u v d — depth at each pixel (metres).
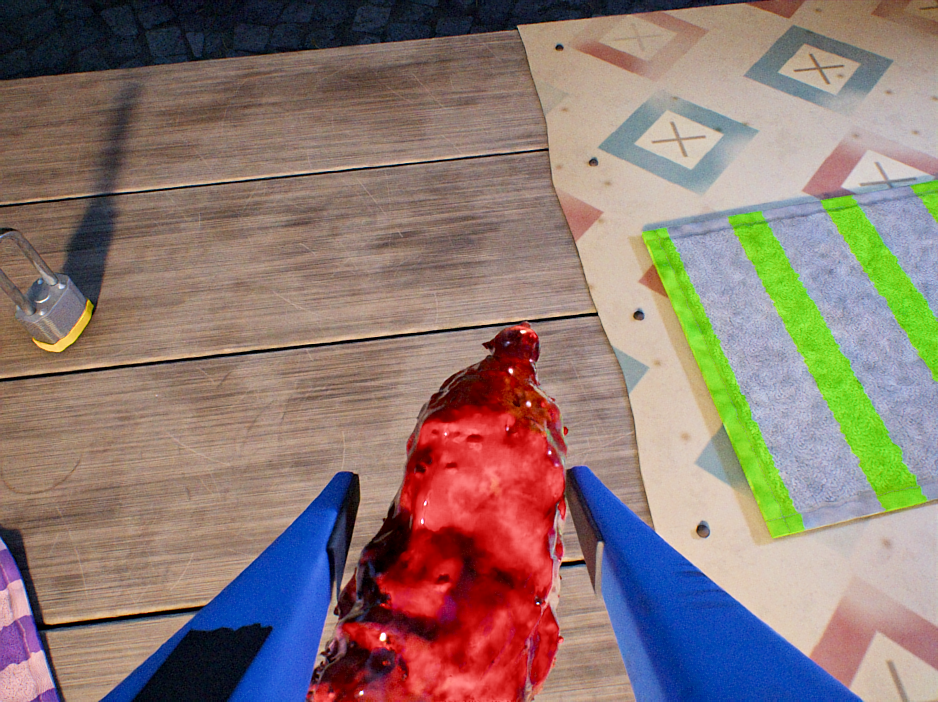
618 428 0.459
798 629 0.389
